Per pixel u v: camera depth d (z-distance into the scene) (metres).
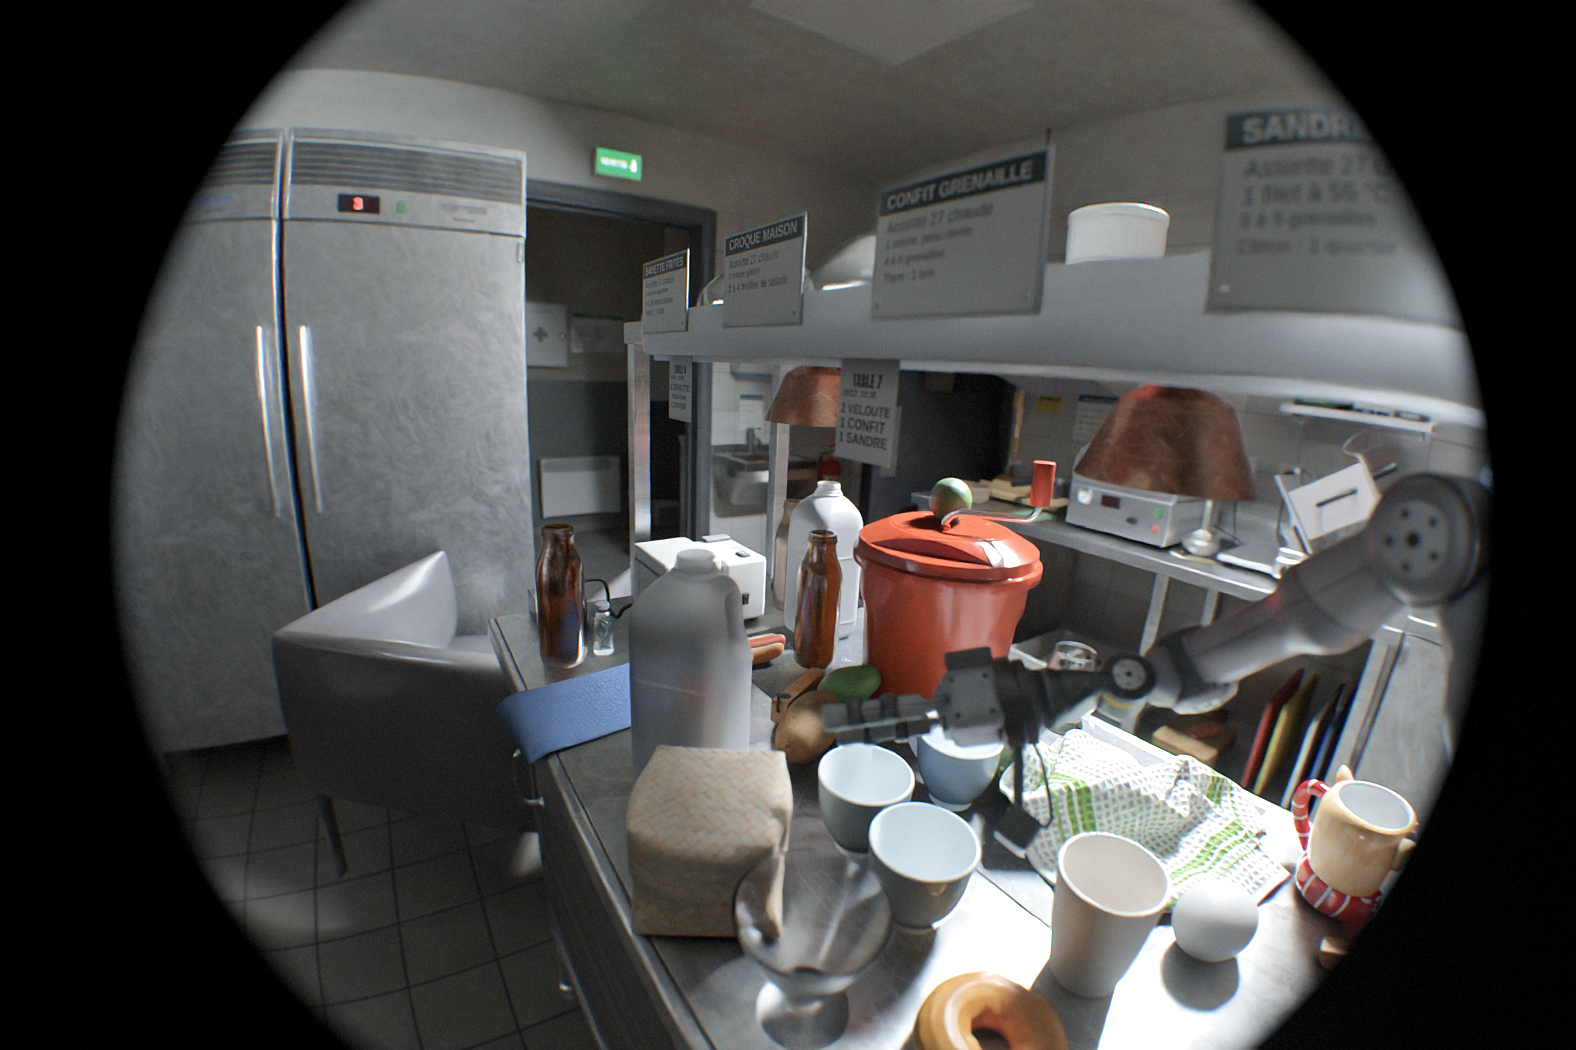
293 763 1.815
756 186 3.064
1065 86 2.060
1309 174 0.230
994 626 0.719
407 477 1.826
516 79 2.203
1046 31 1.708
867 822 0.505
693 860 0.417
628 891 0.486
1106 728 0.772
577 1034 1.114
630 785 0.621
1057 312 0.350
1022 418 2.763
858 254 0.635
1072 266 0.338
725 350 0.697
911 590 0.714
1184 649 0.403
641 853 0.425
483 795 1.273
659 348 0.853
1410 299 0.205
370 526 1.792
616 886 0.490
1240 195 0.257
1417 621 1.202
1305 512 1.487
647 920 0.441
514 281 1.873
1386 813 0.463
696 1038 0.367
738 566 1.005
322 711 1.247
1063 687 0.415
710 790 0.474
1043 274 0.354
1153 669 0.404
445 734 1.236
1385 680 1.655
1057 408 2.659
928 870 0.501
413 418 1.798
